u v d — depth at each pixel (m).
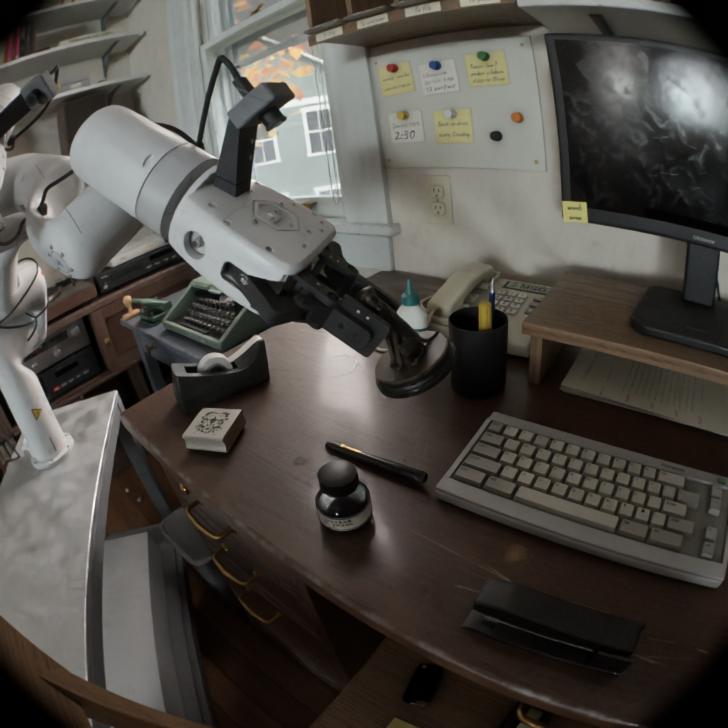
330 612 0.551
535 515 0.368
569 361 0.625
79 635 0.395
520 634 0.274
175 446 0.564
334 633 0.576
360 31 0.673
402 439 0.528
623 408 0.504
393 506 0.434
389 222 1.043
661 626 0.235
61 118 1.267
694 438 0.419
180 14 1.137
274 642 0.942
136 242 1.629
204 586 1.138
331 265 0.336
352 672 0.670
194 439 0.536
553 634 0.242
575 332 0.506
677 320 0.468
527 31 0.608
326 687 0.830
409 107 0.861
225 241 0.271
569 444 0.429
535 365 0.575
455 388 0.594
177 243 0.287
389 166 0.973
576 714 0.200
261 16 1.003
